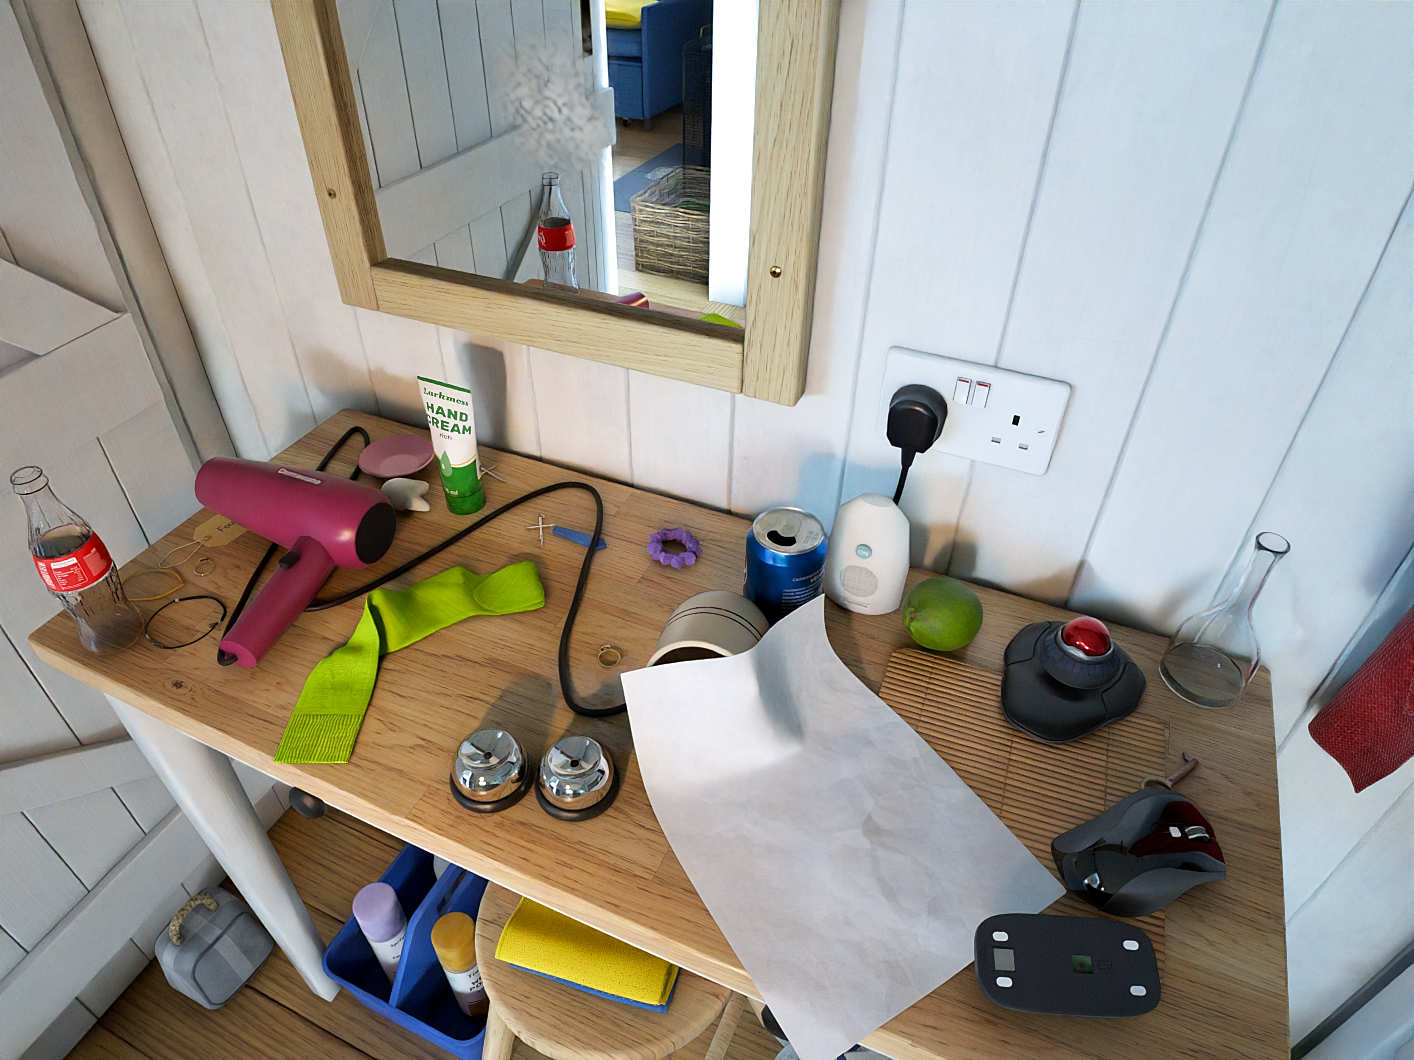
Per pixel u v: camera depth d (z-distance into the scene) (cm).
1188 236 58.6
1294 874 87.9
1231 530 69.5
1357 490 63.6
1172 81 53.9
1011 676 71.0
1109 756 66.2
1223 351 62.0
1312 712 76.0
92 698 105.7
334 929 130.9
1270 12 49.7
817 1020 51.8
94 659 72.8
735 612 65.9
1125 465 70.1
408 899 131.4
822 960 54.5
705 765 64.6
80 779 105.1
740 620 65.4
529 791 63.8
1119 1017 50.2
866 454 79.7
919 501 80.3
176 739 84.1
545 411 92.8
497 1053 94.2
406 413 102.1
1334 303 57.1
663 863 59.6
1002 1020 51.7
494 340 89.9
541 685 71.6
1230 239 57.6
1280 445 64.0
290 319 100.8
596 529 85.4
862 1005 52.3
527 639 75.5
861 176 65.5
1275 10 49.7
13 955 103.4
